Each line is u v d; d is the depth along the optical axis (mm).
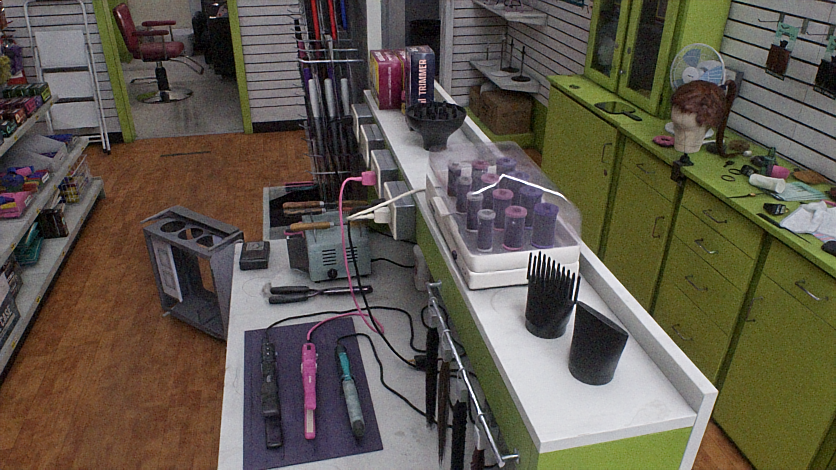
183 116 5829
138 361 2760
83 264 3488
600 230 3196
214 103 6189
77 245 3678
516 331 781
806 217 2017
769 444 2115
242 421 1256
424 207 1090
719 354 2341
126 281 3334
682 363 681
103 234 3798
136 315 3064
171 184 4455
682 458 689
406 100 1482
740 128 2723
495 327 788
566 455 642
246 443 1200
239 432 1230
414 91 1395
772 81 2510
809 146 2360
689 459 692
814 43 2299
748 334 2173
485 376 800
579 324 699
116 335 2923
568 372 713
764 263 2090
